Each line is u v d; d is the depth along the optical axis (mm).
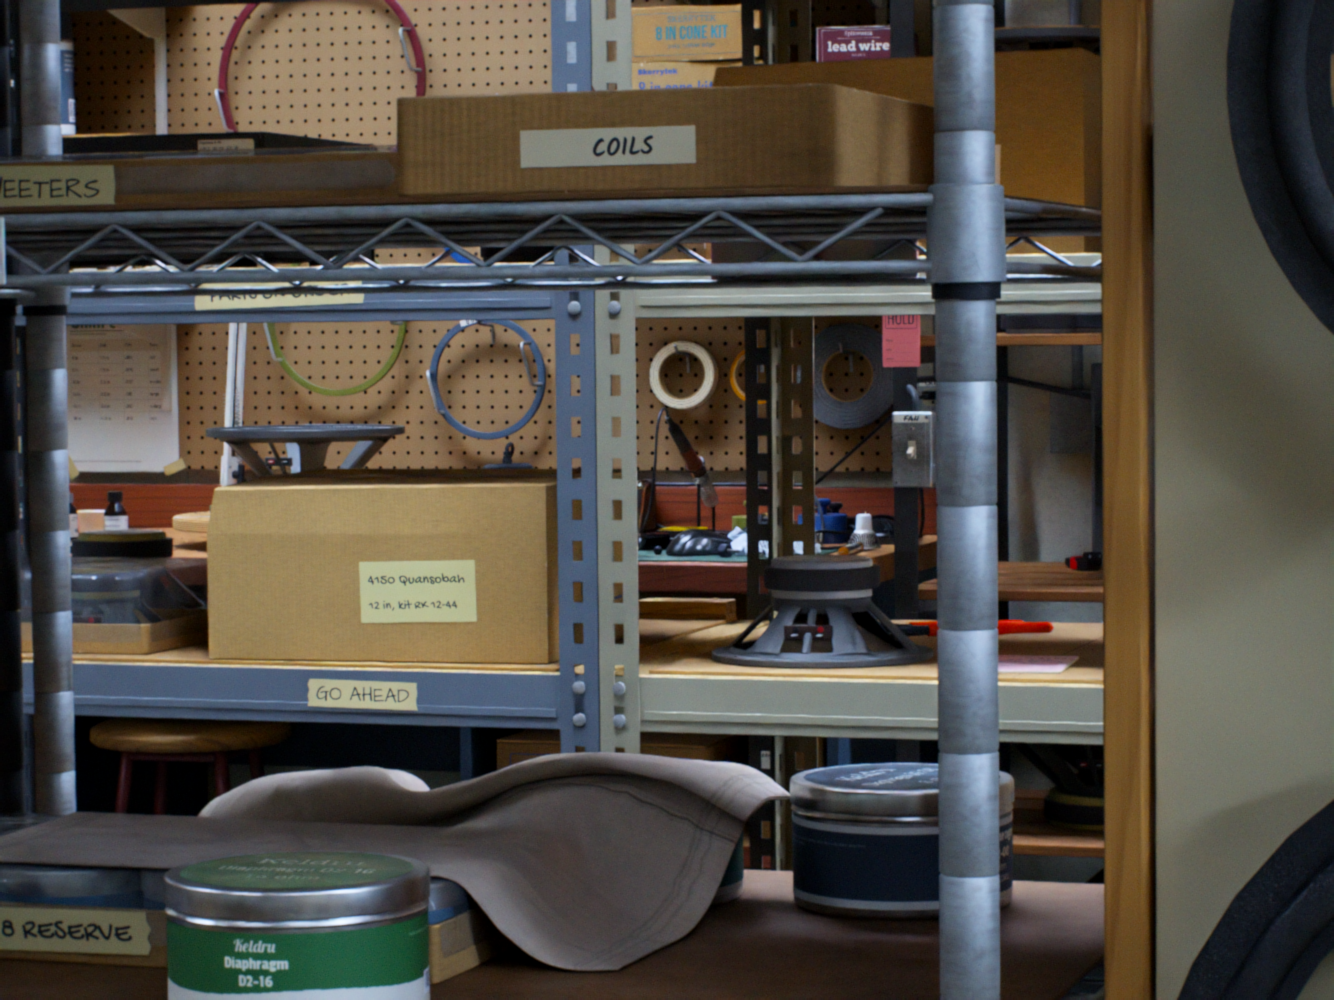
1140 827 1528
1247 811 1524
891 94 3219
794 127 1468
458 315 3226
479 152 1514
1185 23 1514
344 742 5830
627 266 1454
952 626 1417
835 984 1699
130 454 5977
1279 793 1519
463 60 5743
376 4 5787
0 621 2189
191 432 5940
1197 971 1490
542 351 5727
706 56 5346
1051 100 3177
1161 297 1524
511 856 1805
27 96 2161
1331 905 1465
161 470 5960
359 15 5798
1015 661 3214
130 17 5799
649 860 1872
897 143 1568
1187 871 1534
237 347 5903
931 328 5540
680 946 1807
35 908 1780
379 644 3295
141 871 1790
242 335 5845
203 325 5921
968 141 1403
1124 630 1525
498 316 3214
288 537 3313
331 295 3264
